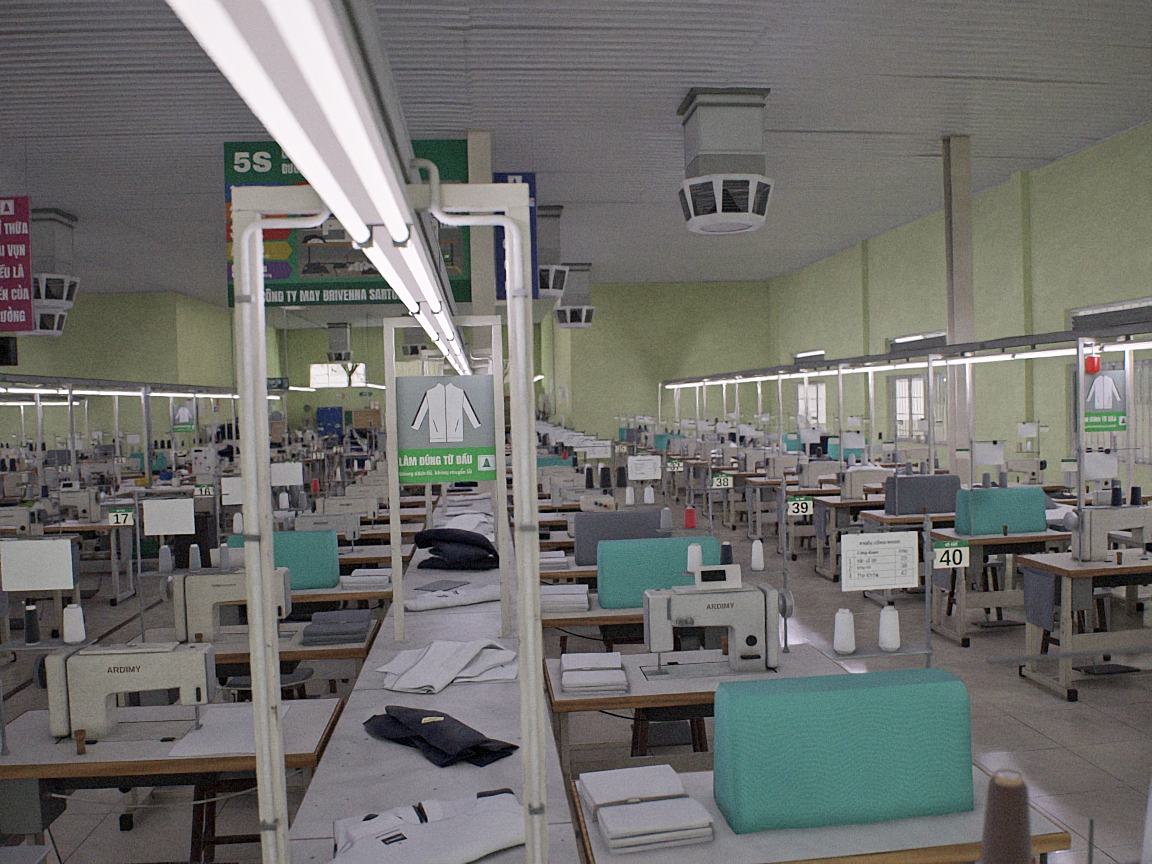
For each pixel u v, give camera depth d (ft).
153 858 11.922
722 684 7.554
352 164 3.885
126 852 12.085
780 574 30.489
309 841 7.131
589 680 10.722
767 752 7.179
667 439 57.572
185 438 78.108
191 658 9.553
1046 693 17.549
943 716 7.333
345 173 4.032
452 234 34.766
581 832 7.304
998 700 17.284
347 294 34.444
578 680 10.735
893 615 8.052
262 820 5.265
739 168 30.359
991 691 17.827
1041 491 21.723
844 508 29.257
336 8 2.387
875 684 7.422
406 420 13.300
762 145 30.438
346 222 4.544
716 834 7.100
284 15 2.102
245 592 13.477
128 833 12.650
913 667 19.631
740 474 40.781
